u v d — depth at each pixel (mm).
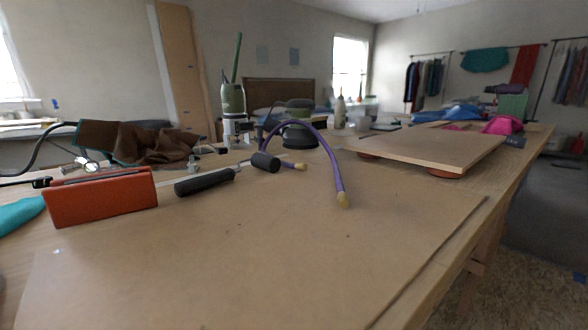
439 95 4695
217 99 3465
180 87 2986
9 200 410
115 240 289
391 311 198
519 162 581
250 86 3684
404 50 5015
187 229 310
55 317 191
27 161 2373
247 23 3487
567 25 3300
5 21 2128
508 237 1689
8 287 227
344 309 195
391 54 5242
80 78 2479
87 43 2452
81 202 325
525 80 3613
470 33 4123
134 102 2828
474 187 440
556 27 3379
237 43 1189
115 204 348
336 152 692
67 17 2319
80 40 2414
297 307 197
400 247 270
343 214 342
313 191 420
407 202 375
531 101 3731
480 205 373
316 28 4337
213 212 352
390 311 198
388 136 721
